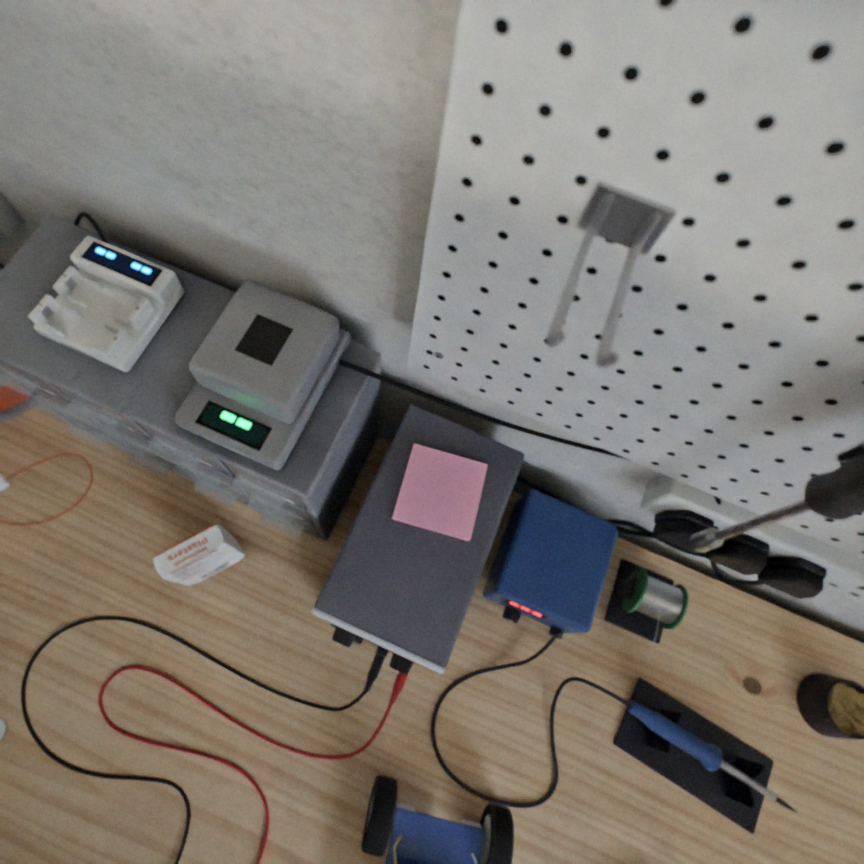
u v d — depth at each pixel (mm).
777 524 512
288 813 568
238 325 447
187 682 604
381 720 585
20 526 649
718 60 184
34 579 629
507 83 221
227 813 564
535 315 344
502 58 213
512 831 527
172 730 586
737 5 170
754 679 652
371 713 608
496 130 241
